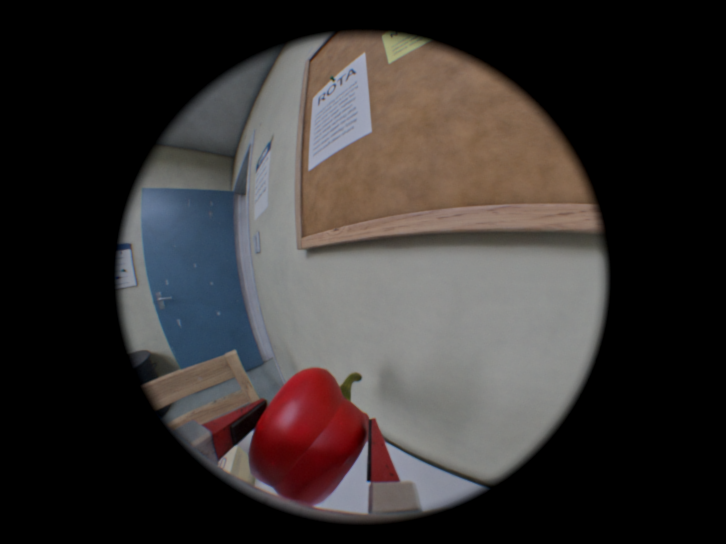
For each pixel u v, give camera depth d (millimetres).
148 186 502
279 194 347
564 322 69
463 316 136
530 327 91
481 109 68
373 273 200
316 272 282
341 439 50
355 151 161
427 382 173
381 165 145
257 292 677
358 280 219
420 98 95
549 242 73
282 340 543
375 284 201
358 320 234
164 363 659
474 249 120
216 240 974
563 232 60
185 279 781
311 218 240
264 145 415
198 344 841
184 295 774
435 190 118
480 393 126
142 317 556
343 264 232
